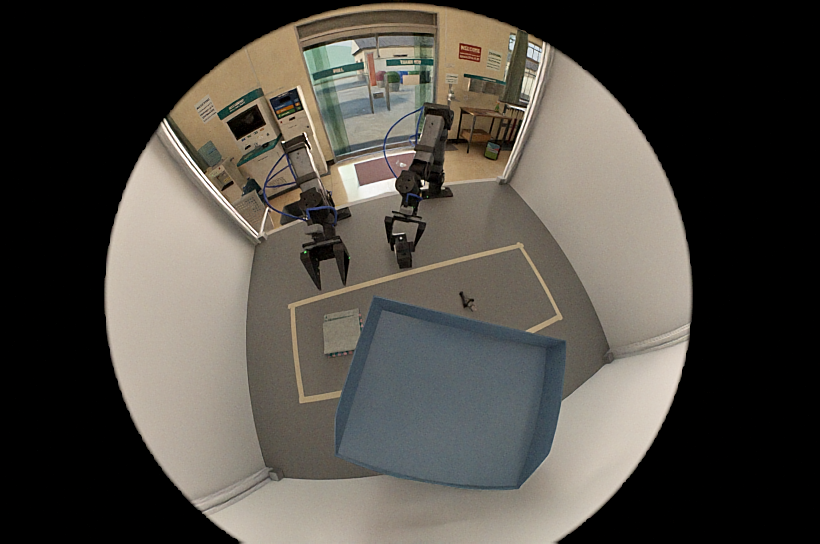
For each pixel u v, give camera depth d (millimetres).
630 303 355
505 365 265
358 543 136
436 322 299
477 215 748
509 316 564
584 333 508
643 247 262
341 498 290
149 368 164
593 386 376
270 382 520
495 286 610
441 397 255
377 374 275
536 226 715
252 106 1088
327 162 2516
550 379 233
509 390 248
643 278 285
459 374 267
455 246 685
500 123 2223
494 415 235
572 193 497
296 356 554
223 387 398
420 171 500
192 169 312
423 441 229
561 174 507
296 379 524
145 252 192
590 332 505
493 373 262
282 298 644
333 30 610
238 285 610
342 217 773
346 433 239
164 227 257
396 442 231
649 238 228
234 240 616
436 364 275
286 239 766
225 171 1629
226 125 1106
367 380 272
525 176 709
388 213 776
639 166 160
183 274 340
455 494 246
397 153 2580
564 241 631
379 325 306
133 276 152
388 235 594
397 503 257
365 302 616
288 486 329
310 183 428
